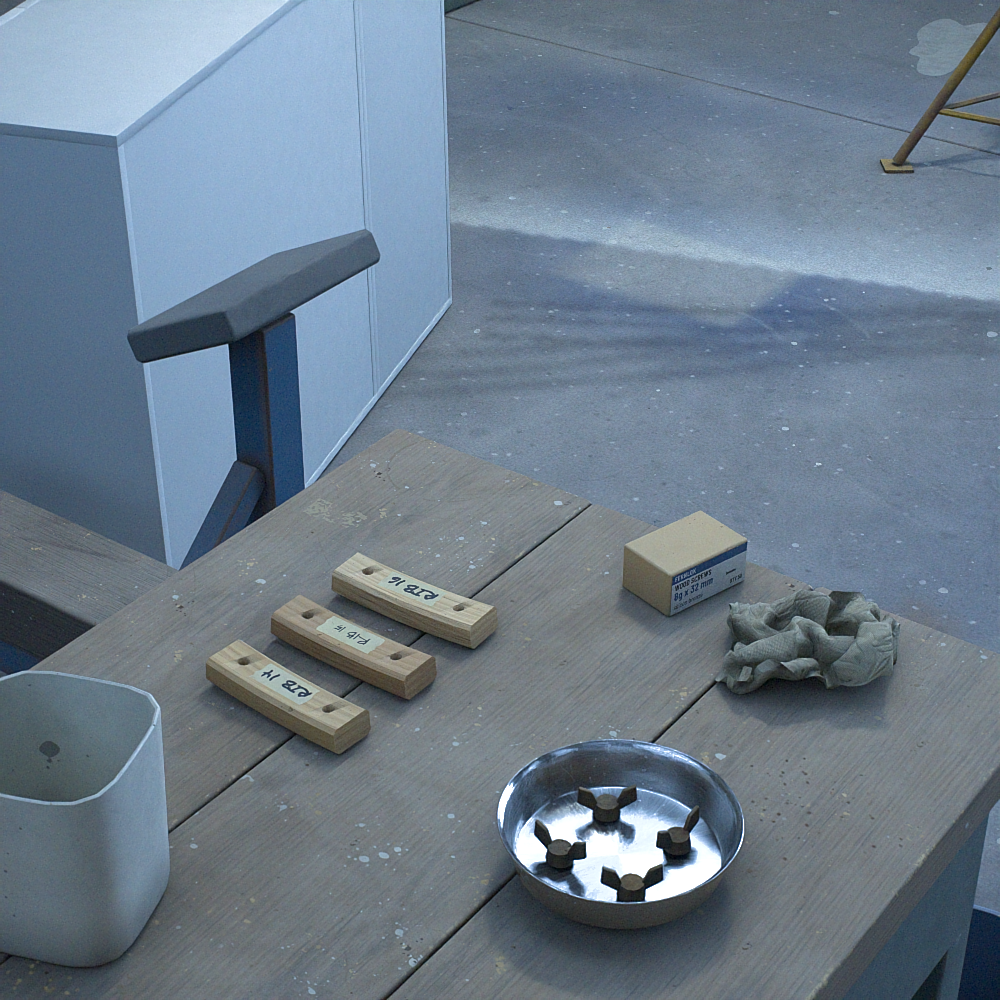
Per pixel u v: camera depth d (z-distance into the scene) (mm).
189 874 1258
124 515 2694
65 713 1227
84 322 2551
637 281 3811
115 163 2416
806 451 3291
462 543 1574
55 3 2811
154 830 1201
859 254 3915
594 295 3761
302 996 1173
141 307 2527
